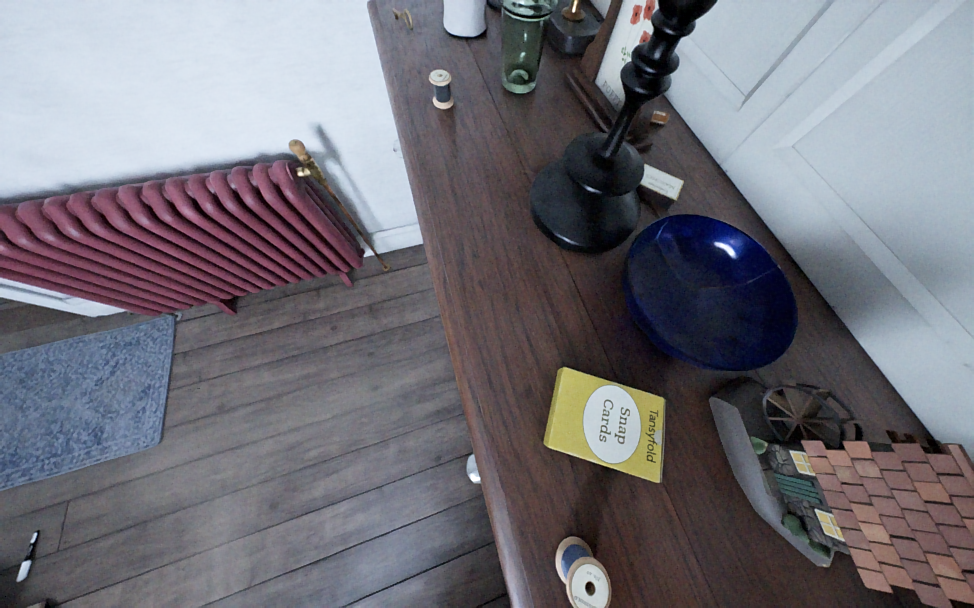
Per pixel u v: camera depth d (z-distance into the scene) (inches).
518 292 10.56
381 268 53.94
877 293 9.80
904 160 8.70
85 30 20.49
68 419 41.09
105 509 37.63
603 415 8.36
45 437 40.08
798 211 11.33
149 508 37.96
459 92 14.82
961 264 8.21
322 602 35.46
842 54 9.16
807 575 7.79
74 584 34.70
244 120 28.61
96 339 45.59
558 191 10.98
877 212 9.51
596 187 9.44
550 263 11.14
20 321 46.11
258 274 40.37
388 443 42.70
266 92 27.07
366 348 47.94
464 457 42.60
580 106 15.01
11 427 40.30
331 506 39.28
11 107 22.84
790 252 11.95
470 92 14.88
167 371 44.44
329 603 35.47
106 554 35.93
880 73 8.71
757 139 12.04
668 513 8.14
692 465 8.67
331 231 37.49
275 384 44.86
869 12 8.47
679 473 8.56
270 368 45.74
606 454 7.96
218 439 41.50
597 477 8.38
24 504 37.30
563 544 7.59
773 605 7.49
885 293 9.61
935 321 8.81
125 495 38.33
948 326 8.64
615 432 8.20
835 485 6.29
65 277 31.21
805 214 11.14
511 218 11.87
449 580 37.05
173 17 21.19
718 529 8.07
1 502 37.23
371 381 45.95
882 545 5.71
